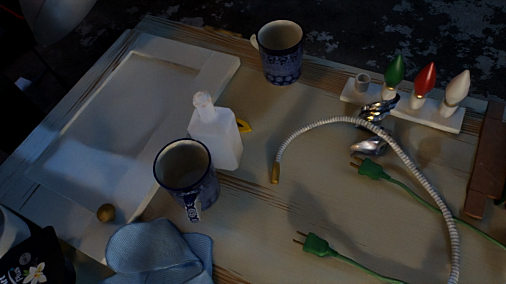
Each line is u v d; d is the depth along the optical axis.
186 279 0.465
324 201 0.509
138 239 0.511
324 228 0.488
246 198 0.528
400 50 1.776
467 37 1.763
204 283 0.455
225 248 0.491
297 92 0.625
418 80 0.508
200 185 0.460
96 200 0.547
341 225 0.487
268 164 0.555
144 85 0.670
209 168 0.459
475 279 0.428
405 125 0.559
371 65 1.748
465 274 0.433
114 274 0.488
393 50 1.783
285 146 0.560
